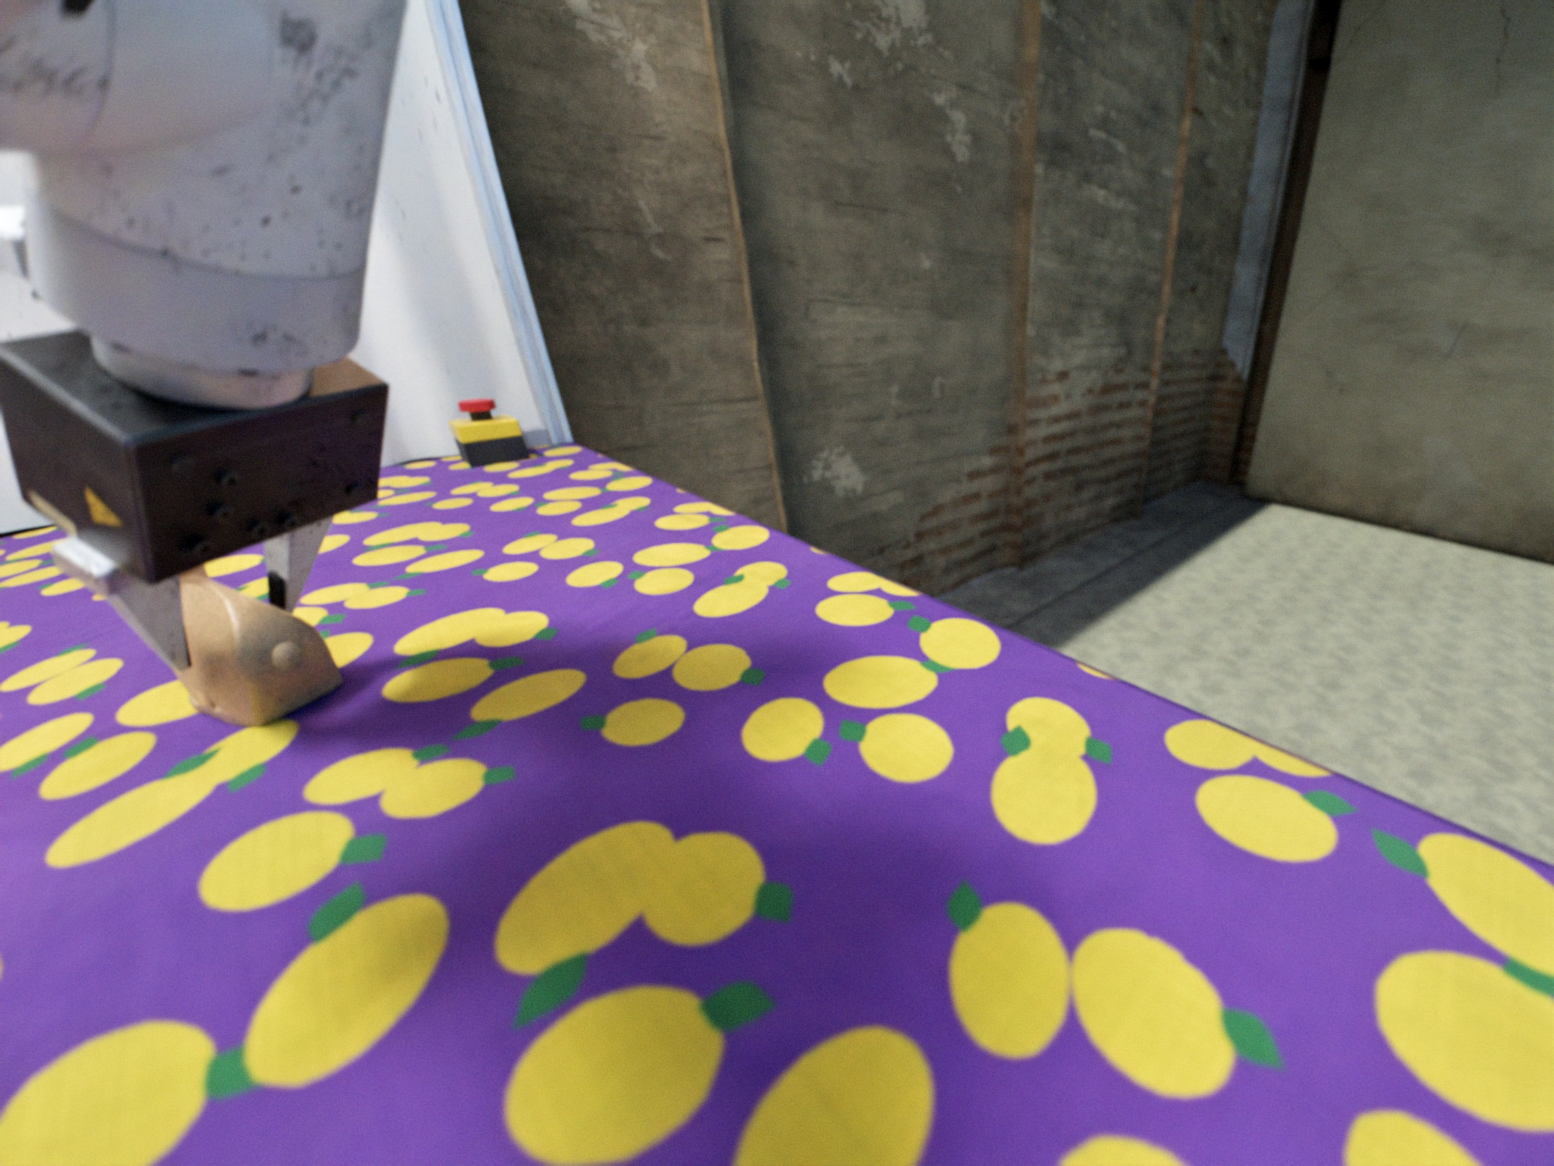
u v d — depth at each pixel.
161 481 0.160
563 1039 0.144
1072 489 2.318
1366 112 2.344
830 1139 0.129
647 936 0.172
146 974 0.146
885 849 0.204
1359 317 2.636
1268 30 2.547
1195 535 2.686
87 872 0.173
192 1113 0.119
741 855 0.200
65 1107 0.114
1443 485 2.649
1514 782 1.243
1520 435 2.397
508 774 0.230
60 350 0.145
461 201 0.697
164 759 0.225
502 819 0.209
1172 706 0.286
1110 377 2.274
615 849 0.200
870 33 1.201
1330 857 0.205
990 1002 0.158
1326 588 2.179
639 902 0.182
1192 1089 0.140
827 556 0.452
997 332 1.813
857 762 0.244
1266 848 0.208
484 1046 0.141
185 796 0.208
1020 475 2.074
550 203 0.848
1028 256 1.747
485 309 0.755
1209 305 2.955
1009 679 0.304
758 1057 0.144
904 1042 0.148
